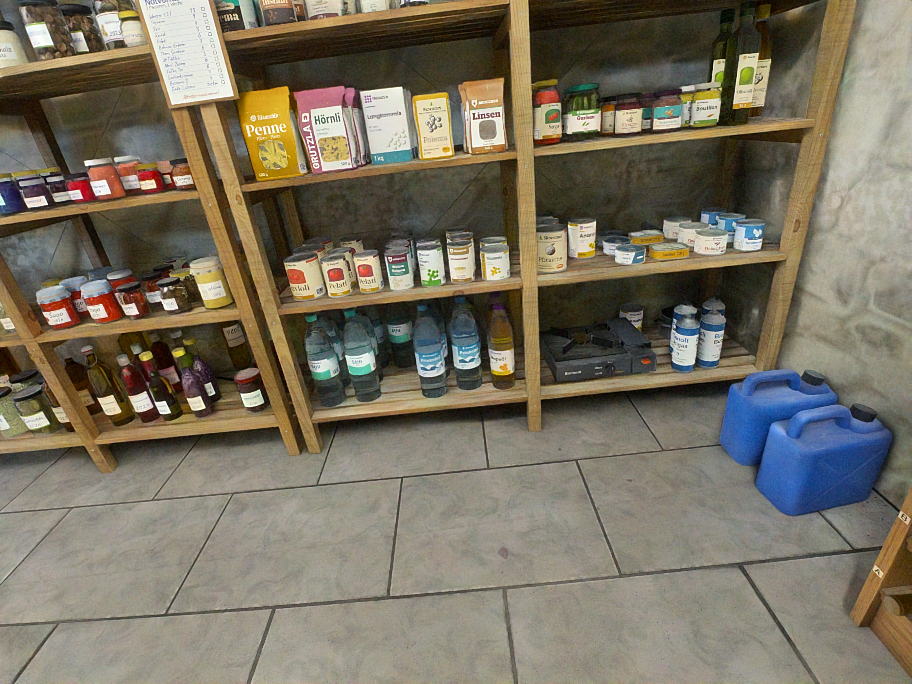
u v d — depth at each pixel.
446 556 1.085
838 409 1.000
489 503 1.221
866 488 1.051
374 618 0.963
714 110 1.101
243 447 1.570
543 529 1.125
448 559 1.076
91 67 1.043
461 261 1.261
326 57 1.335
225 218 1.165
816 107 1.067
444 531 1.153
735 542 1.027
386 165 1.158
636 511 1.140
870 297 1.079
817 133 1.086
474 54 1.364
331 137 1.109
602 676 0.814
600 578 0.992
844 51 1.008
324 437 1.573
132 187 1.230
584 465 1.309
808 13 1.160
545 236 1.248
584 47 1.362
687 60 1.387
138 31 1.003
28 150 1.454
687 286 1.713
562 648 0.866
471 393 1.473
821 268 1.213
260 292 1.240
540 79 1.394
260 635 0.955
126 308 1.290
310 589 1.042
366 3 1.004
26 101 1.333
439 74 1.385
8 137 1.429
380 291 1.312
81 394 1.540
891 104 0.969
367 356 1.411
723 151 1.461
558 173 1.519
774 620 0.867
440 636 0.913
